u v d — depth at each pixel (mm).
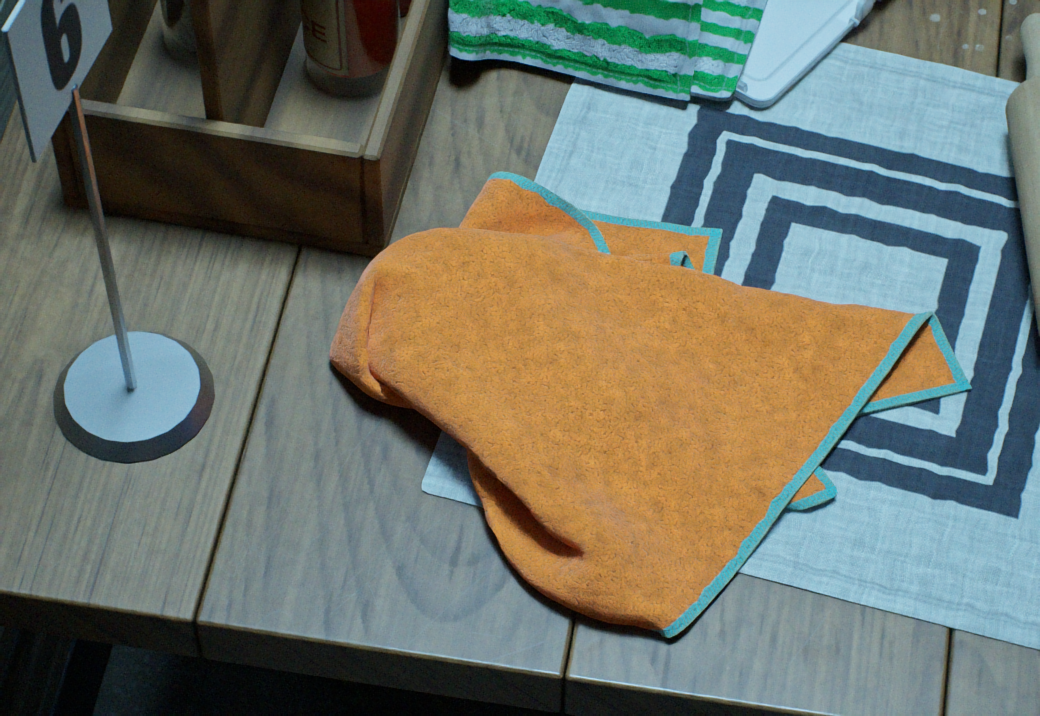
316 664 1038
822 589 1038
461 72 1200
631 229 1142
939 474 1072
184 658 1866
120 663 1863
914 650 1024
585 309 1083
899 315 1107
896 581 1041
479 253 1087
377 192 1096
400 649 1020
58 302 1117
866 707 1008
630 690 1013
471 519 1056
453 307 1075
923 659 1021
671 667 1017
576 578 1018
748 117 1185
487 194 1131
